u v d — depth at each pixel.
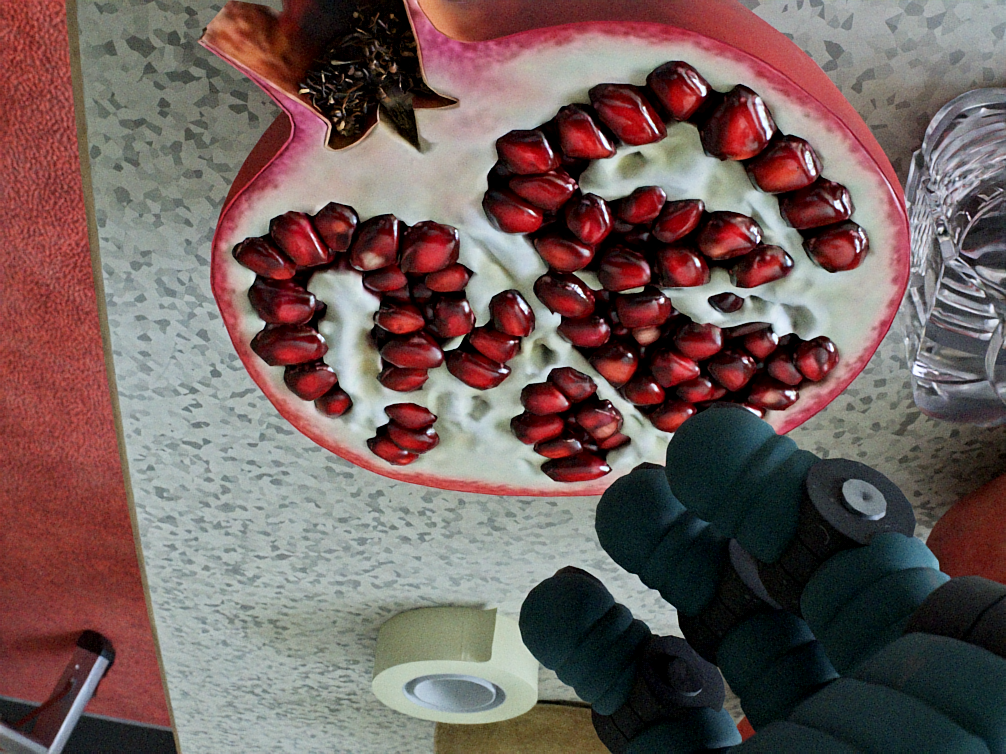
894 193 0.126
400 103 0.123
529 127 0.122
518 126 0.122
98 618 2.075
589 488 0.177
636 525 0.113
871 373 0.233
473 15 0.118
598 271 0.139
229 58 0.117
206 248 0.213
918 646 0.063
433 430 0.167
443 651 0.319
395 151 0.126
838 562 0.092
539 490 0.178
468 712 0.351
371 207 0.133
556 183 0.127
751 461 0.099
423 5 0.112
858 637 0.088
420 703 0.348
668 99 0.117
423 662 0.319
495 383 0.156
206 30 0.117
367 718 0.412
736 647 0.107
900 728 0.056
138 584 1.937
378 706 0.401
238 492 0.285
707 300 0.143
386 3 0.117
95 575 1.923
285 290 0.144
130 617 2.057
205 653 0.372
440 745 0.380
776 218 0.131
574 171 0.130
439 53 0.115
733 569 0.109
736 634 0.107
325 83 0.125
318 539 0.302
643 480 0.116
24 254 1.260
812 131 0.120
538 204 0.130
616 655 0.116
